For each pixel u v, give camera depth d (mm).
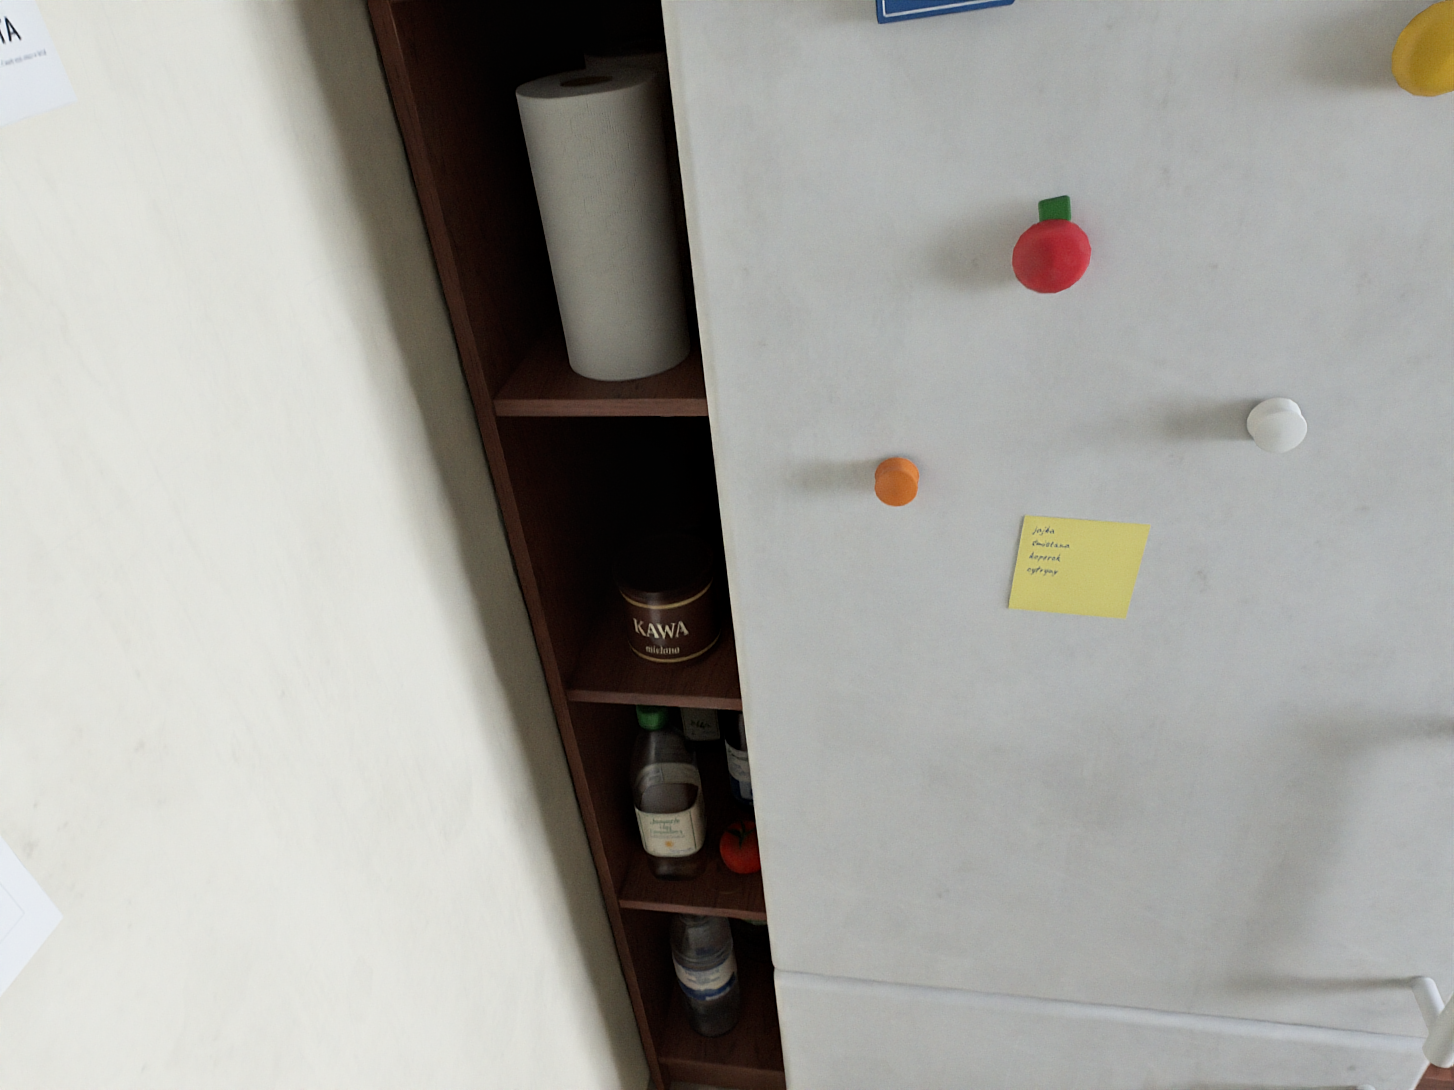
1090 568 655
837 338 593
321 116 656
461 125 803
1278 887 801
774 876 903
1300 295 535
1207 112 492
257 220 597
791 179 544
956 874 859
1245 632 665
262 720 613
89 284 479
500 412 879
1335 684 677
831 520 669
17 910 445
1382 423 568
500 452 897
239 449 586
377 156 723
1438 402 555
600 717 1189
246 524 594
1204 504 616
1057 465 617
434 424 816
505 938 984
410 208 770
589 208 794
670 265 851
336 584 686
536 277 963
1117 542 640
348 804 707
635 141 778
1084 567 656
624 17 1125
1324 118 485
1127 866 817
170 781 539
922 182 534
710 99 527
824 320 588
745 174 547
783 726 790
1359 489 593
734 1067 1476
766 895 926
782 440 640
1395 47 456
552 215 813
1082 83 494
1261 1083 962
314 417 657
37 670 456
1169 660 689
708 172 550
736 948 1631
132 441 507
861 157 532
